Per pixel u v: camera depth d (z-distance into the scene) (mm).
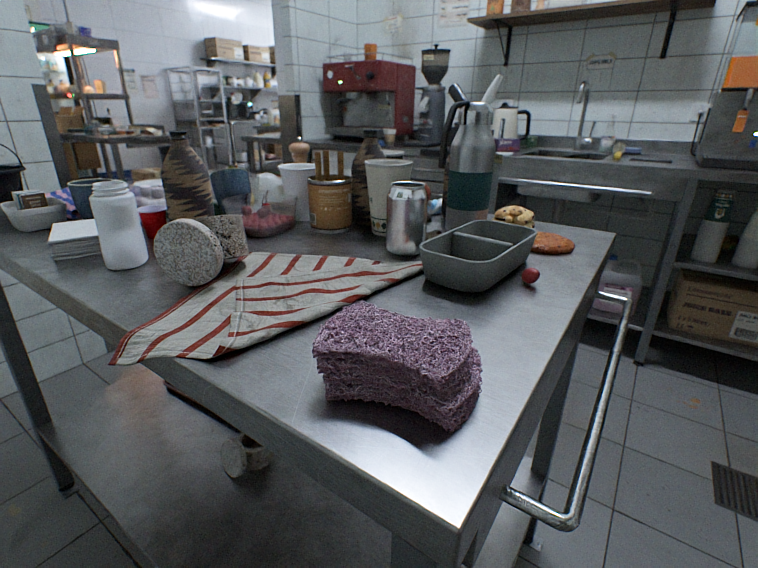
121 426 1147
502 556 822
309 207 789
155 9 5563
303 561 810
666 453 1404
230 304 494
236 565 802
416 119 2797
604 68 2104
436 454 284
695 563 1063
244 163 6668
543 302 509
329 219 770
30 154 1541
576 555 1080
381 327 356
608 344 2055
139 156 5816
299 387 350
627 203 2229
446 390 299
